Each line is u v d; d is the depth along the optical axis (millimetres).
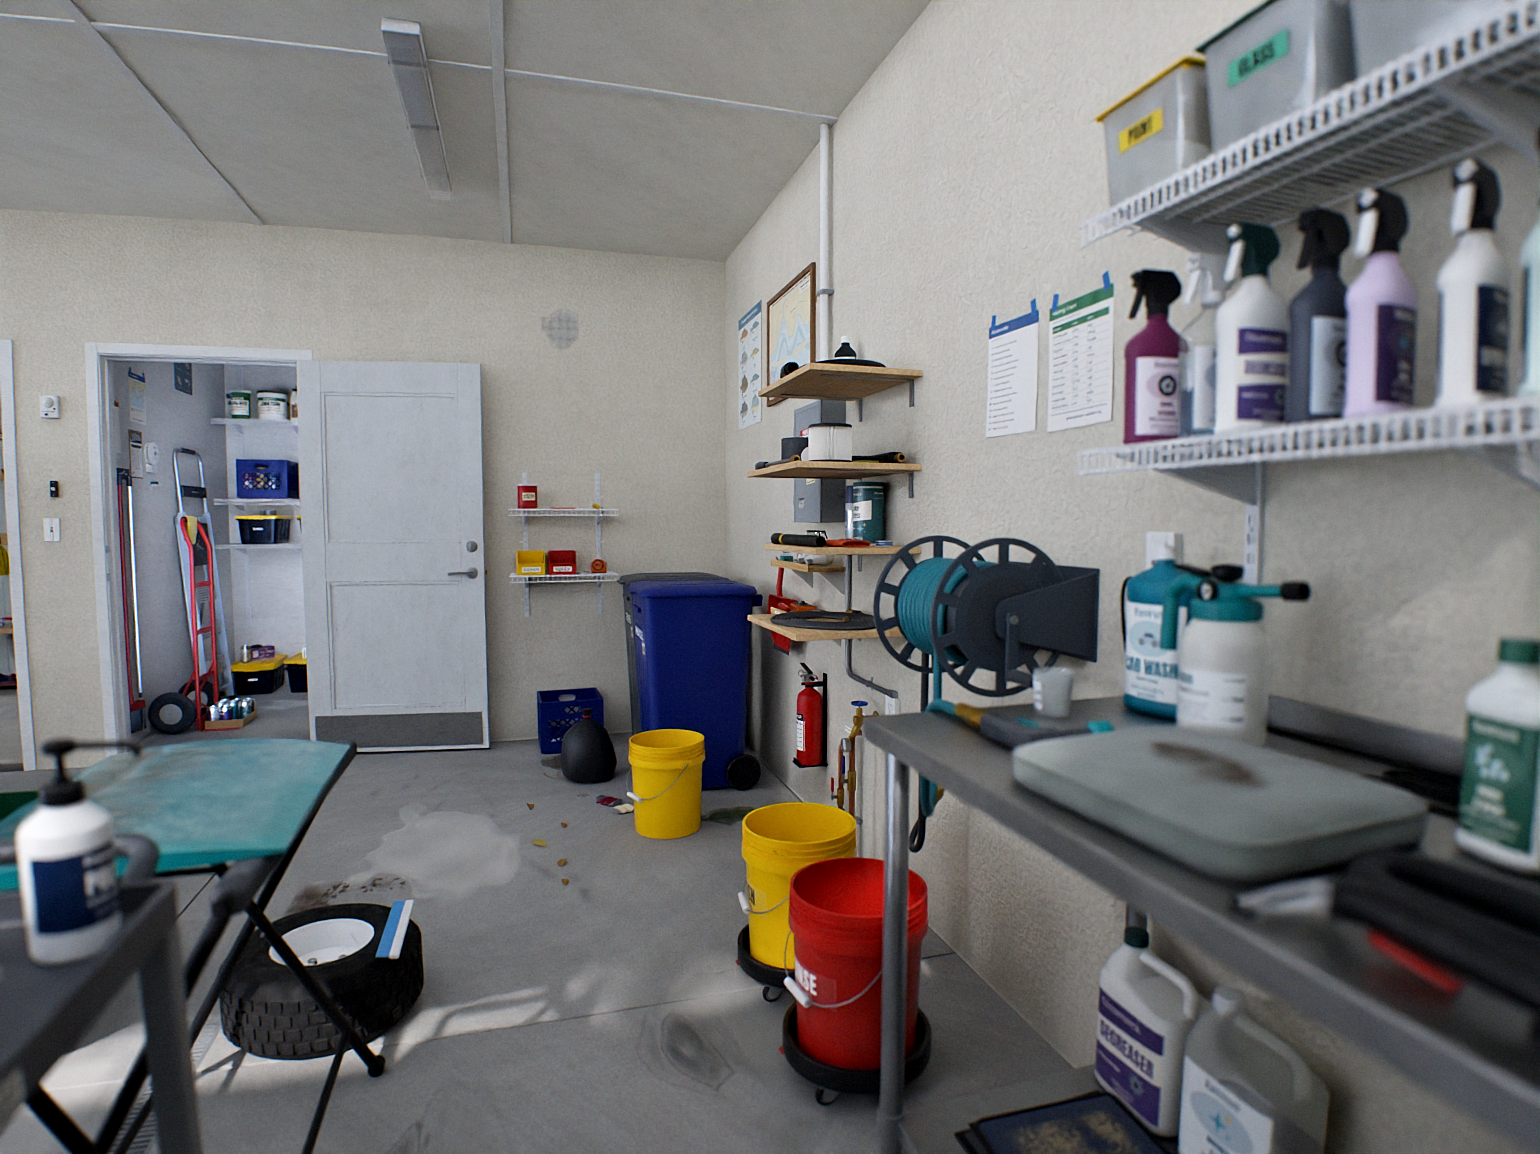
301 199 3731
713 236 4322
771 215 3858
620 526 4680
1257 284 1078
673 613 3578
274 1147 1530
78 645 3912
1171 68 1086
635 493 4693
